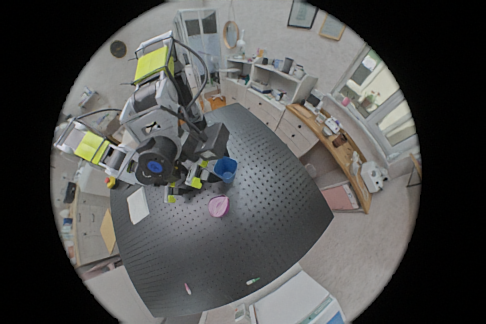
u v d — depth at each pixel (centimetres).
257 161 38.0
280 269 23.4
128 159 13.7
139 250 23.1
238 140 41.6
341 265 25.1
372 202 34.1
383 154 27.5
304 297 14.8
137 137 9.7
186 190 30.8
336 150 51.4
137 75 6.3
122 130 140.7
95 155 8.2
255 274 23.2
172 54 8.2
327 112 62.4
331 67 30.7
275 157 38.9
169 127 10.6
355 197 45.7
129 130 8.1
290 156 39.3
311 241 26.5
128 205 29.7
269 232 28.8
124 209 28.8
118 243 21.9
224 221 30.3
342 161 48.0
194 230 28.8
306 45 30.3
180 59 11.1
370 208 33.2
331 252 39.5
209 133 15.4
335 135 58.0
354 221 41.3
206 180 21.3
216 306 17.0
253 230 29.2
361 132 40.6
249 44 66.2
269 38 45.2
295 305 13.6
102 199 75.7
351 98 34.1
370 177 35.3
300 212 30.9
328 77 39.4
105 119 84.1
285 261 24.5
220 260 25.3
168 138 12.0
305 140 74.5
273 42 47.2
